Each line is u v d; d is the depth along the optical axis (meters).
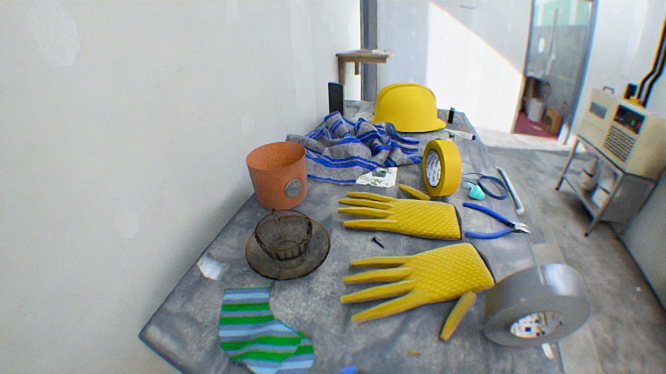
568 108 2.278
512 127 2.661
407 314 0.287
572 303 0.147
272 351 0.236
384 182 0.552
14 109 0.117
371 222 0.413
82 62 0.190
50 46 0.139
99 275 0.251
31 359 0.112
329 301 0.313
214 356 0.234
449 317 0.257
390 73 2.862
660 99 0.658
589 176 1.248
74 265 0.210
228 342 0.251
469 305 0.266
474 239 0.388
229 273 0.351
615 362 0.450
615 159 0.895
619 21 1.271
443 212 0.423
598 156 1.059
